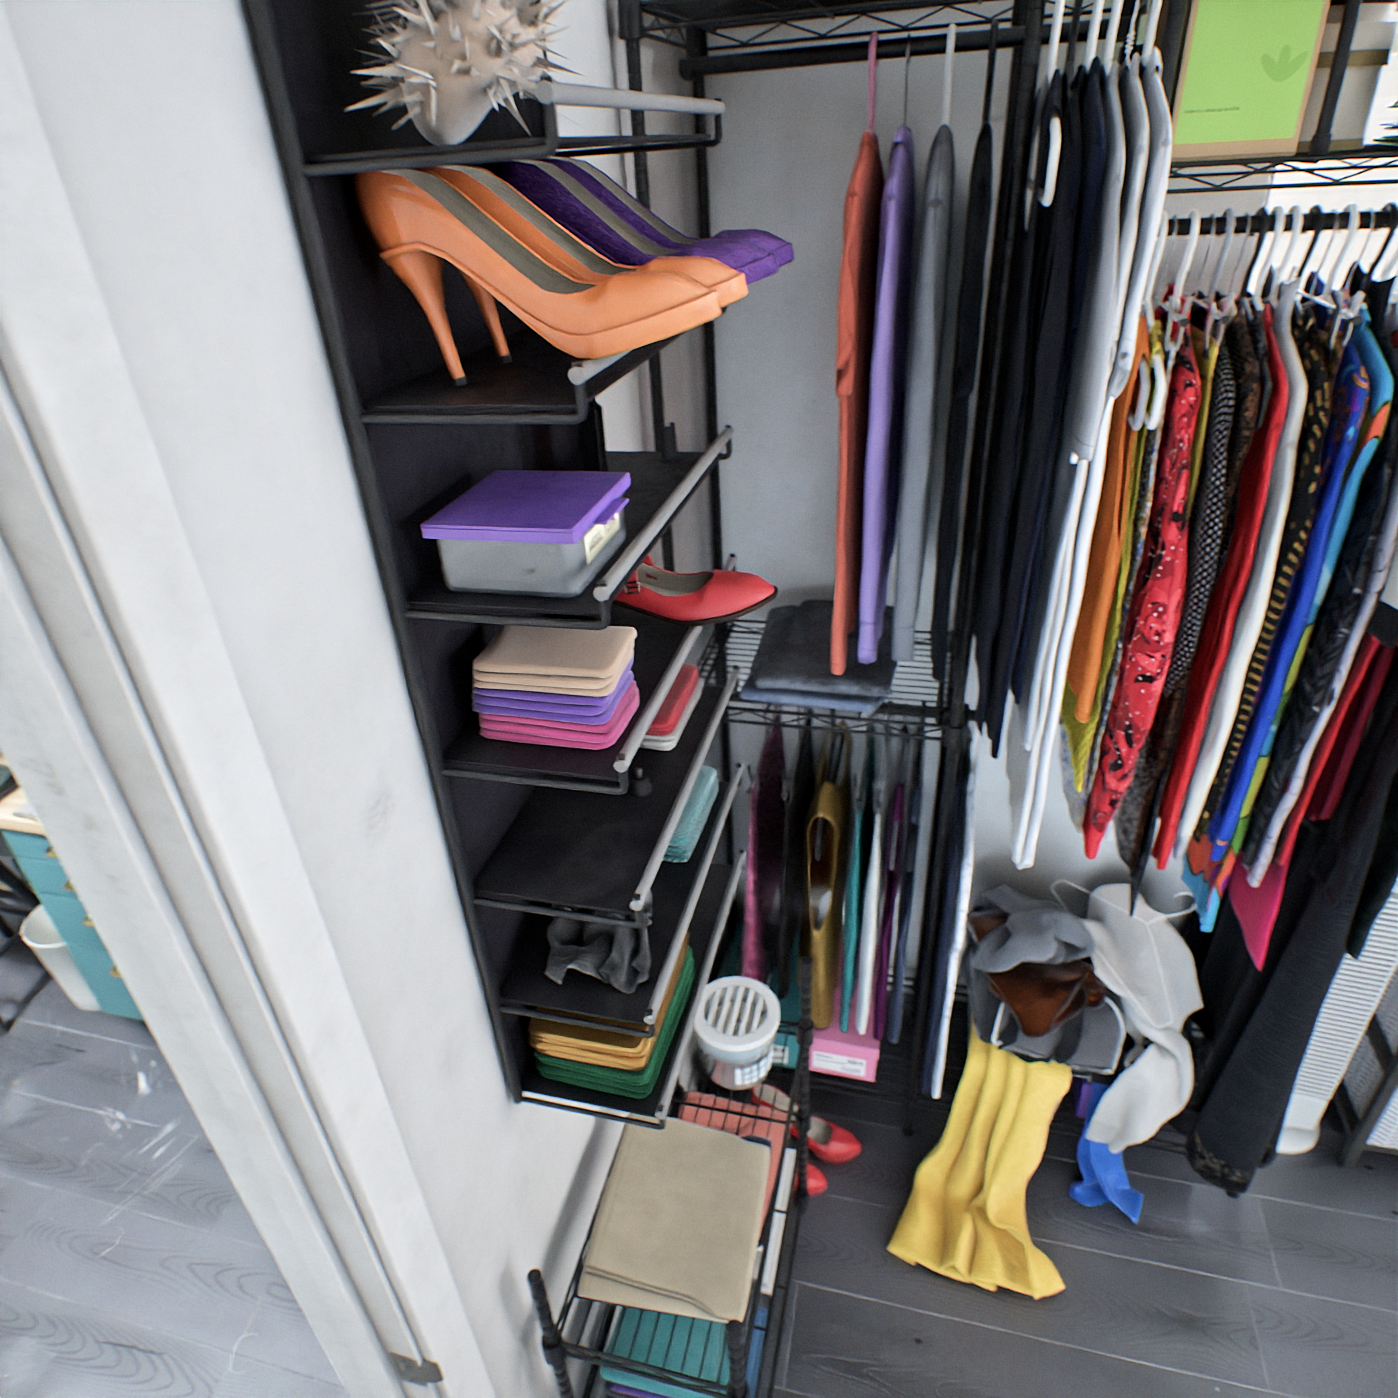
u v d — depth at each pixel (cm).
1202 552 116.6
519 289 64.0
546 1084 111.9
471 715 92.2
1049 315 97.0
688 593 106.7
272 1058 69.7
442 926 91.7
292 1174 77.5
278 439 62.9
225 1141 79.2
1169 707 135.4
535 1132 121.2
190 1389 171.5
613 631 88.1
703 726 118.6
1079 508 118.2
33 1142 218.8
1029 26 101.9
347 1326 91.1
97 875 63.0
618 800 106.2
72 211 45.0
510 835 101.9
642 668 99.0
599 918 90.7
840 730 156.7
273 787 63.1
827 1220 191.6
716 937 127.4
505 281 64.0
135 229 50.4
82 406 46.5
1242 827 141.8
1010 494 107.3
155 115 51.0
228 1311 183.2
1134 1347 167.9
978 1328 172.3
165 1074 233.5
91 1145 217.2
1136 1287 176.6
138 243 50.7
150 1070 234.8
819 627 170.9
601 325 63.1
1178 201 140.5
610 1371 133.0
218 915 61.7
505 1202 113.2
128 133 49.4
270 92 58.1
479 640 92.5
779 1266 151.5
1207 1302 173.5
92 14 46.7
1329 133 101.8
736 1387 112.0
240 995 66.2
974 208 108.1
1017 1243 182.7
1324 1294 173.2
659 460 108.4
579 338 63.6
